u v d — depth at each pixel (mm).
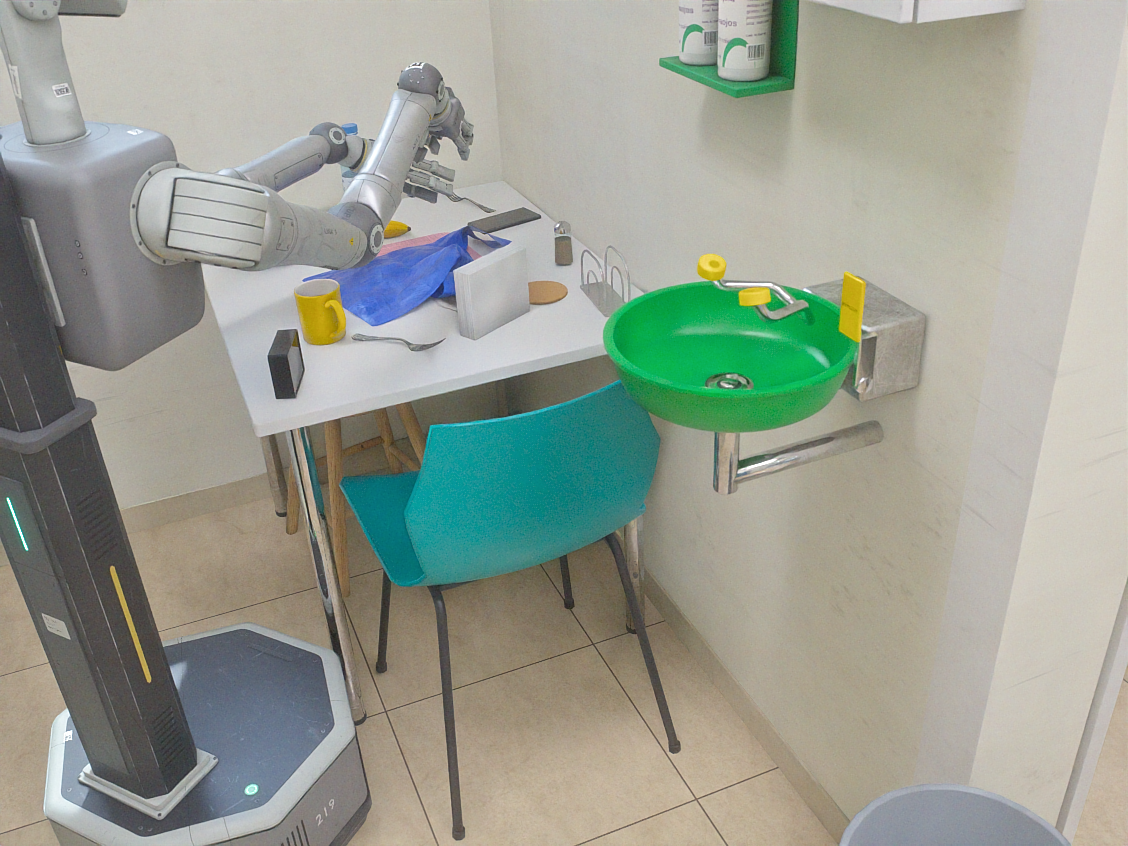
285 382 1729
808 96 1411
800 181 1476
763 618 1906
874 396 1316
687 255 1844
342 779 1768
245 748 1736
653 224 1938
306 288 1920
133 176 1274
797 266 1535
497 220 2383
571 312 1978
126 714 1544
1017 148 1097
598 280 2097
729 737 2048
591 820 1899
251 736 1758
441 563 1664
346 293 2071
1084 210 1036
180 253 1270
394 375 1801
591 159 2128
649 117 1851
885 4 1004
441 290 2087
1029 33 1045
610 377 2315
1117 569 1342
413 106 1696
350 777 1789
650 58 1795
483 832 1888
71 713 1604
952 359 1272
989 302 1190
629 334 1349
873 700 1623
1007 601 1282
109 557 1443
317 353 1886
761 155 1552
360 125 2474
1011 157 1108
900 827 1393
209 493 2746
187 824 1610
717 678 2146
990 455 1249
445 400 2899
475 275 1847
